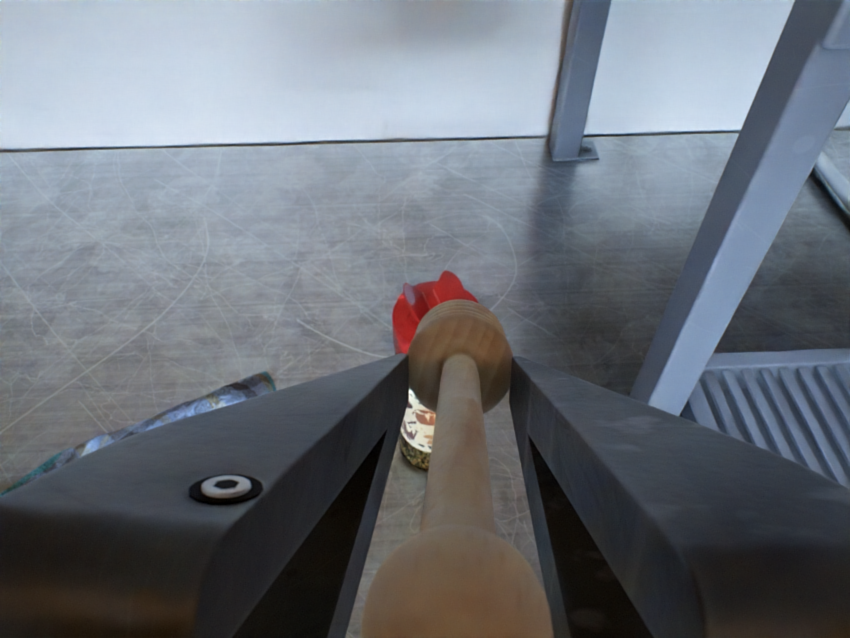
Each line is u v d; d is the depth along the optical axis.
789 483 0.058
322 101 0.624
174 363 0.460
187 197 0.585
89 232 0.552
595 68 0.559
